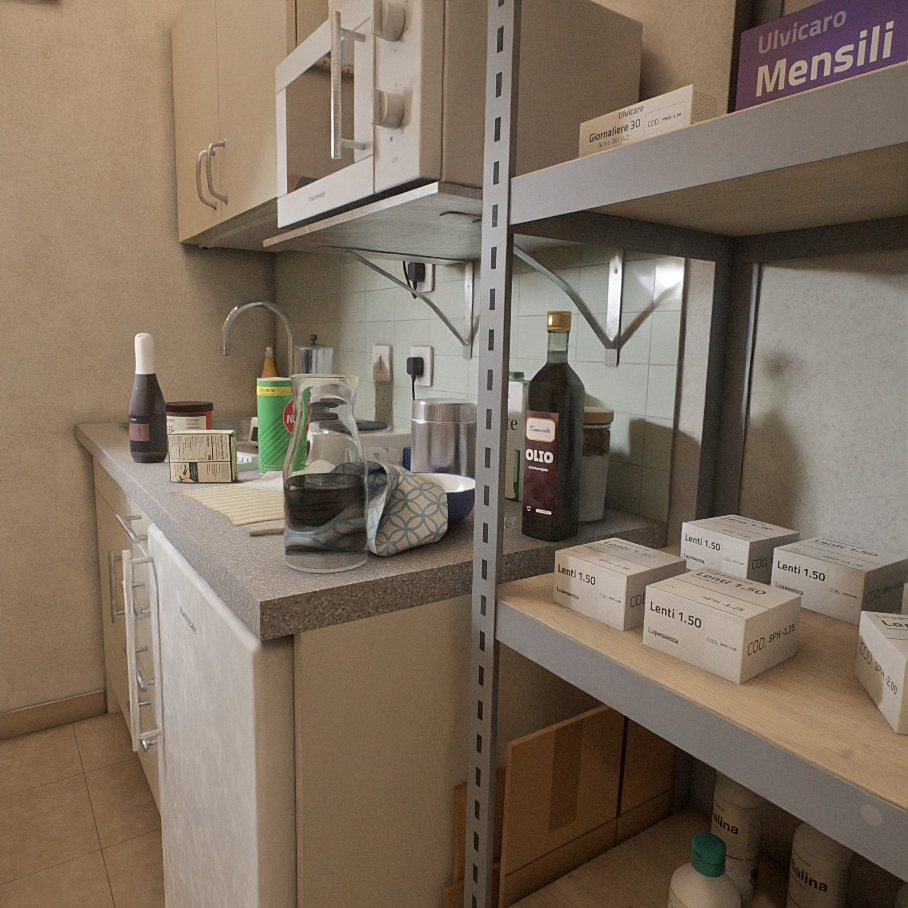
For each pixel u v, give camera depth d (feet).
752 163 1.398
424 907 2.709
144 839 5.194
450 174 2.618
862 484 2.511
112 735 6.544
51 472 6.377
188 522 3.055
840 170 1.764
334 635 2.311
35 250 6.069
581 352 3.611
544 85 2.809
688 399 3.110
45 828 5.288
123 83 6.271
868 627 1.677
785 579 2.249
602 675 1.851
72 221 6.196
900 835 1.249
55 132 6.032
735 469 2.921
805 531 2.700
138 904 4.596
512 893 2.672
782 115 1.340
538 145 2.833
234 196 5.173
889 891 2.529
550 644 2.020
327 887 2.437
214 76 5.382
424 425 3.340
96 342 6.437
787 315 2.701
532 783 2.632
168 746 3.596
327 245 3.780
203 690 2.854
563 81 2.860
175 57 6.320
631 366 3.338
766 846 2.935
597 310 3.497
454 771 2.699
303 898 2.389
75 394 6.399
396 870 2.603
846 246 2.481
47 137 6.005
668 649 1.842
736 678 1.690
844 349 2.531
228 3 4.989
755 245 2.770
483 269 2.152
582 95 2.928
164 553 3.339
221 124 5.317
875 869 2.565
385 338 5.360
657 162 1.591
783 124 1.340
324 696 2.322
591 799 2.856
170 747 3.551
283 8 4.156
